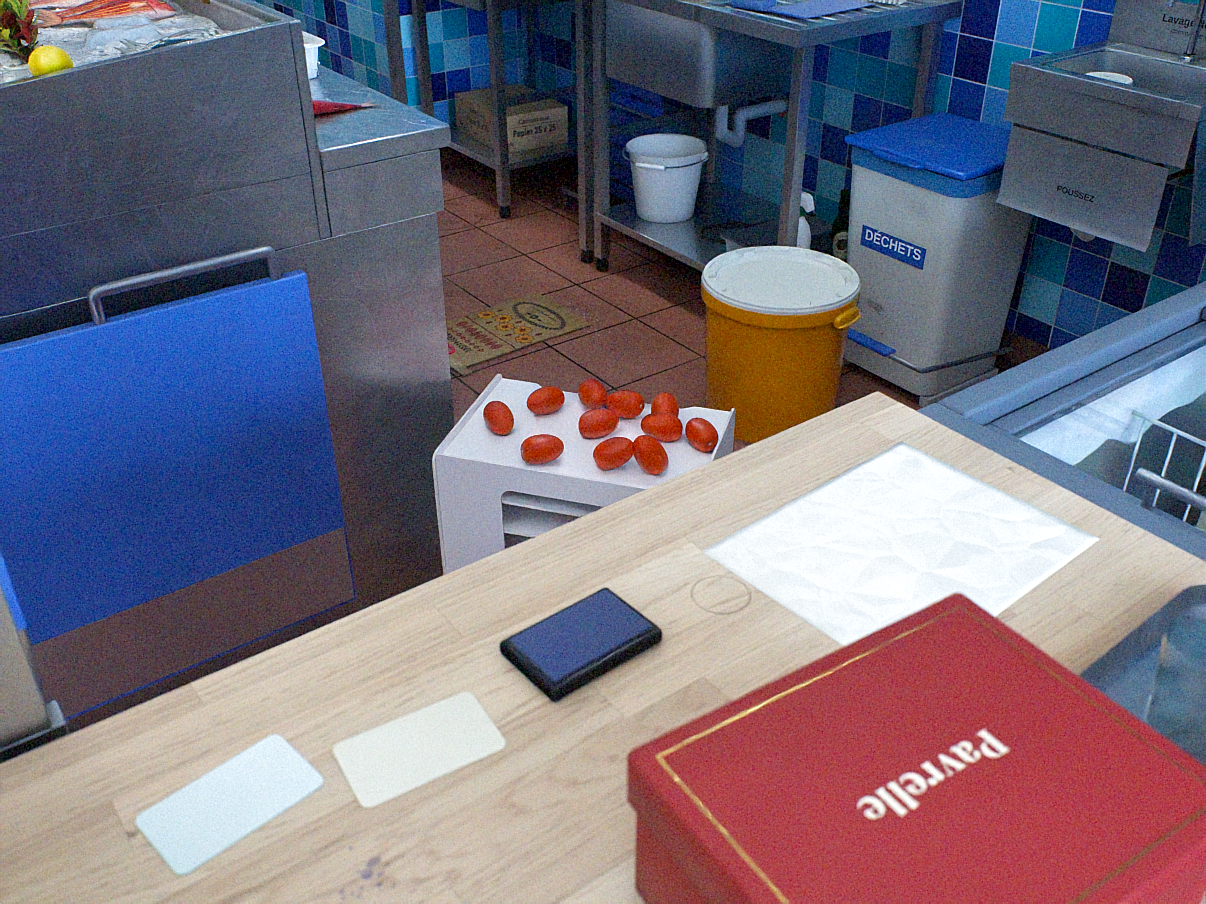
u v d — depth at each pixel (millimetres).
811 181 3439
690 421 1953
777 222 3261
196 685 786
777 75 3053
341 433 1985
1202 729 747
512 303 3377
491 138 4006
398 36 4102
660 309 3353
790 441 1056
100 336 1594
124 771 721
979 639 662
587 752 733
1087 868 528
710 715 611
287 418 1832
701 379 2988
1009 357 3051
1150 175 2196
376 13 4124
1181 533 1000
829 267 2715
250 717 760
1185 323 1396
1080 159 2305
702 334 3212
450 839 676
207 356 1703
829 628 834
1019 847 538
